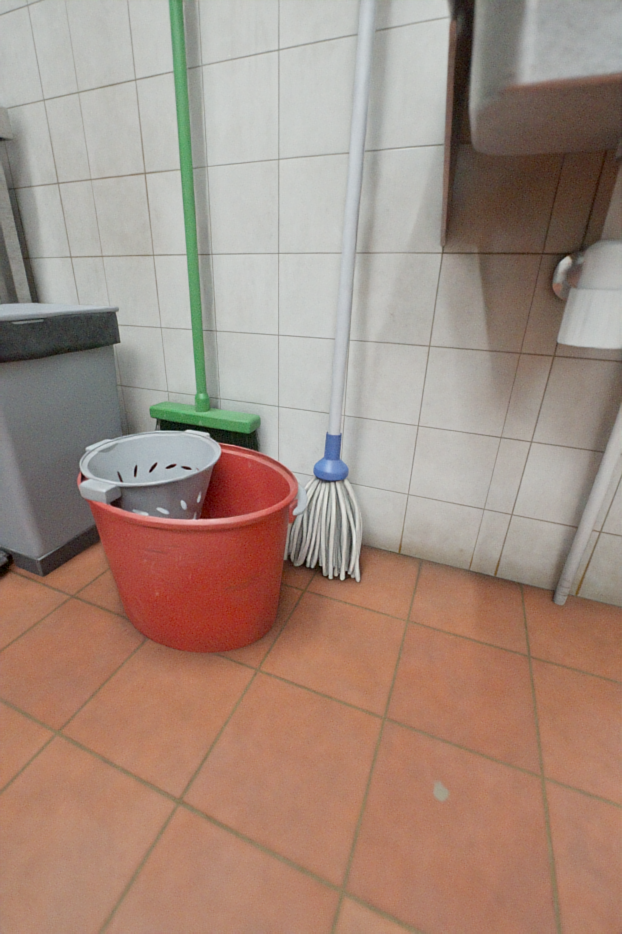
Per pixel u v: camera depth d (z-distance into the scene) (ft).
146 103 2.524
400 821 1.504
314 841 1.446
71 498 2.817
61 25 2.544
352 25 1.993
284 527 2.063
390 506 2.916
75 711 1.874
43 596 2.555
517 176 1.968
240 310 2.804
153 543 1.857
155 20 2.326
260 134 2.342
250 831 1.470
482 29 1.122
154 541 1.848
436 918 1.265
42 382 2.438
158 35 2.350
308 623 2.398
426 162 2.089
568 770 1.667
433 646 2.254
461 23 1.431
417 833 1.470
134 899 1.295
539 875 1.361
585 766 1.681
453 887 1.333
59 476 2.690
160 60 2.398
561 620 2.433
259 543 1.932
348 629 2.360
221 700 1.943
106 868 1.365
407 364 2.508
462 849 1.427
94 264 3.131
